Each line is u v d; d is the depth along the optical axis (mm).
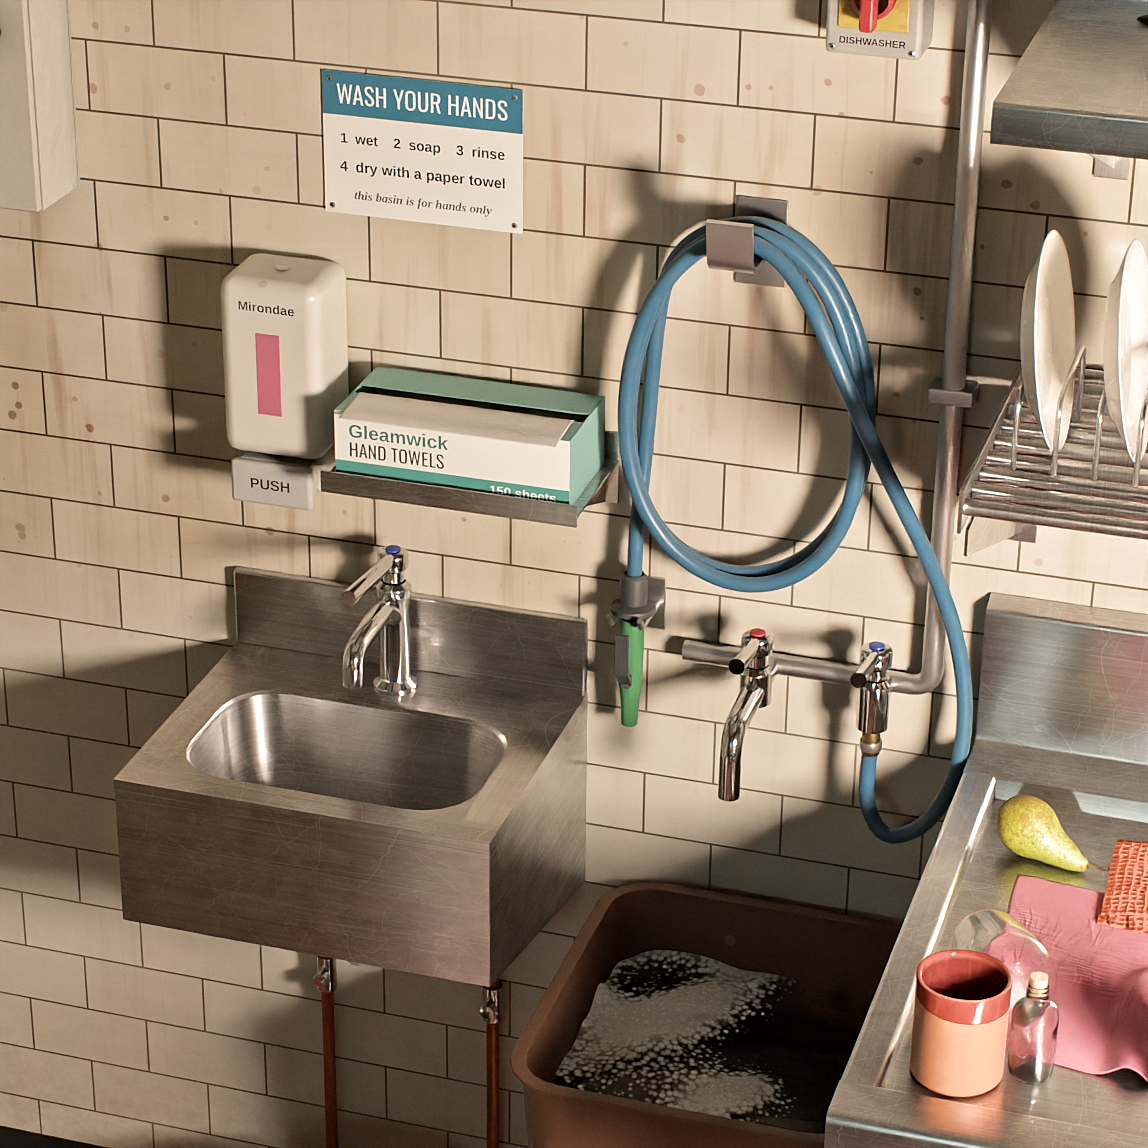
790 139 2949
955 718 3165
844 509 3024
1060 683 3077
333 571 3318
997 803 3060
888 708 3101
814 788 3252
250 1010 3616
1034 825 2935
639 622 3145
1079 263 2915
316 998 3578
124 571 3401
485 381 3140
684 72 2952
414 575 3289
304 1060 3624
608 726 3297
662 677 3250
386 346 3179
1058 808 3052
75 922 3640
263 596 3341
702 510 3150
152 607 3410
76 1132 3784
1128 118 2480
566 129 3015
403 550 3220
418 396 3140
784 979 3317
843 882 3291
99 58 3137
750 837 3302
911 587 3115
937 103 2889
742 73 2935
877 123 2916
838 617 3155
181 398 3282
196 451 3305
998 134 2518
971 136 2858
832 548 3047
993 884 2924
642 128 2990
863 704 3094
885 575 3118
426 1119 3606
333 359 3140
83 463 3356
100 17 3116
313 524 3300
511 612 3255
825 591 3147
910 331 2996
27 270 3271
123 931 3623
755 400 3078
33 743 3543
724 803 3294
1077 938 2839
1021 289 2943
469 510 3057
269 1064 3643
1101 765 3091
